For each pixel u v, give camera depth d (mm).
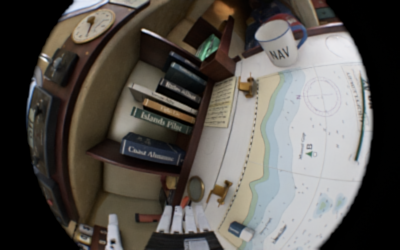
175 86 304
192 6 493
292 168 95
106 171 310
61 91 63
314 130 81
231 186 176
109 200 249
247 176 155
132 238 134
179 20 582
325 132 63
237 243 88
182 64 337
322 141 65
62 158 64
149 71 432
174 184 303
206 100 347
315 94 84
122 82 332
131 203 321
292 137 111
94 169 221
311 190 55
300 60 111
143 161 296
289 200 75
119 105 362
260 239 67
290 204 71
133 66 369
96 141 236
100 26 85
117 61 215
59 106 62
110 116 327
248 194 136
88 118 165
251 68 232
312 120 86
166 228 77
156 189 452
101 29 91
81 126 137
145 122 435
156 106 274
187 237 56
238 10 833
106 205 210
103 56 140
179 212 123
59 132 64
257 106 187
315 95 84
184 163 305
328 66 54
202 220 101
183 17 613
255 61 224
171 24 489
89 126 177
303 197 60
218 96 313
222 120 262
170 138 507
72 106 98
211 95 359
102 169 303
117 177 340
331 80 54
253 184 138
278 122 140
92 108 176
